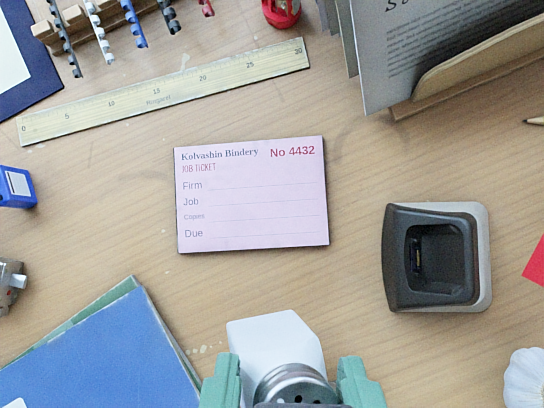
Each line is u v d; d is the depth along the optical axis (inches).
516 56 16.93
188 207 18.65
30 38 20.31
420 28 14.50
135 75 19.71
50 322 19.41
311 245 17.90
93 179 19.62
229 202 18.45
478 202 17.61
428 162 17.95
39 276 19.61
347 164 18.33
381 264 17.90
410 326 17.61
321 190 18.03
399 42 14.75
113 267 19.23
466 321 17.37
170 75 19.38
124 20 19.70
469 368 17.24
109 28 19.82
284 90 18.85
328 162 18.43
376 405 7.78
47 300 19.49
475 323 17.32
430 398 17.34
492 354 17.18
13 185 18.66
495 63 16.67
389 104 17.66
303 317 18.13
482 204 17.59
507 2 14.77
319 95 18.66
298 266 18.29
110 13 19.49
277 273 18.37
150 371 18.11
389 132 18.21
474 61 15.16
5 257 19.87
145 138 19.45
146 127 19.48
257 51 18.99
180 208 18.69
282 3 17.53
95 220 19.48
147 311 18.33
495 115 17.76
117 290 18.82
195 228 18.55
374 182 18.15
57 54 20.13
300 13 18.88
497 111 17.76
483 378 17.16
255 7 19.25
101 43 18.64
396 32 14.31
